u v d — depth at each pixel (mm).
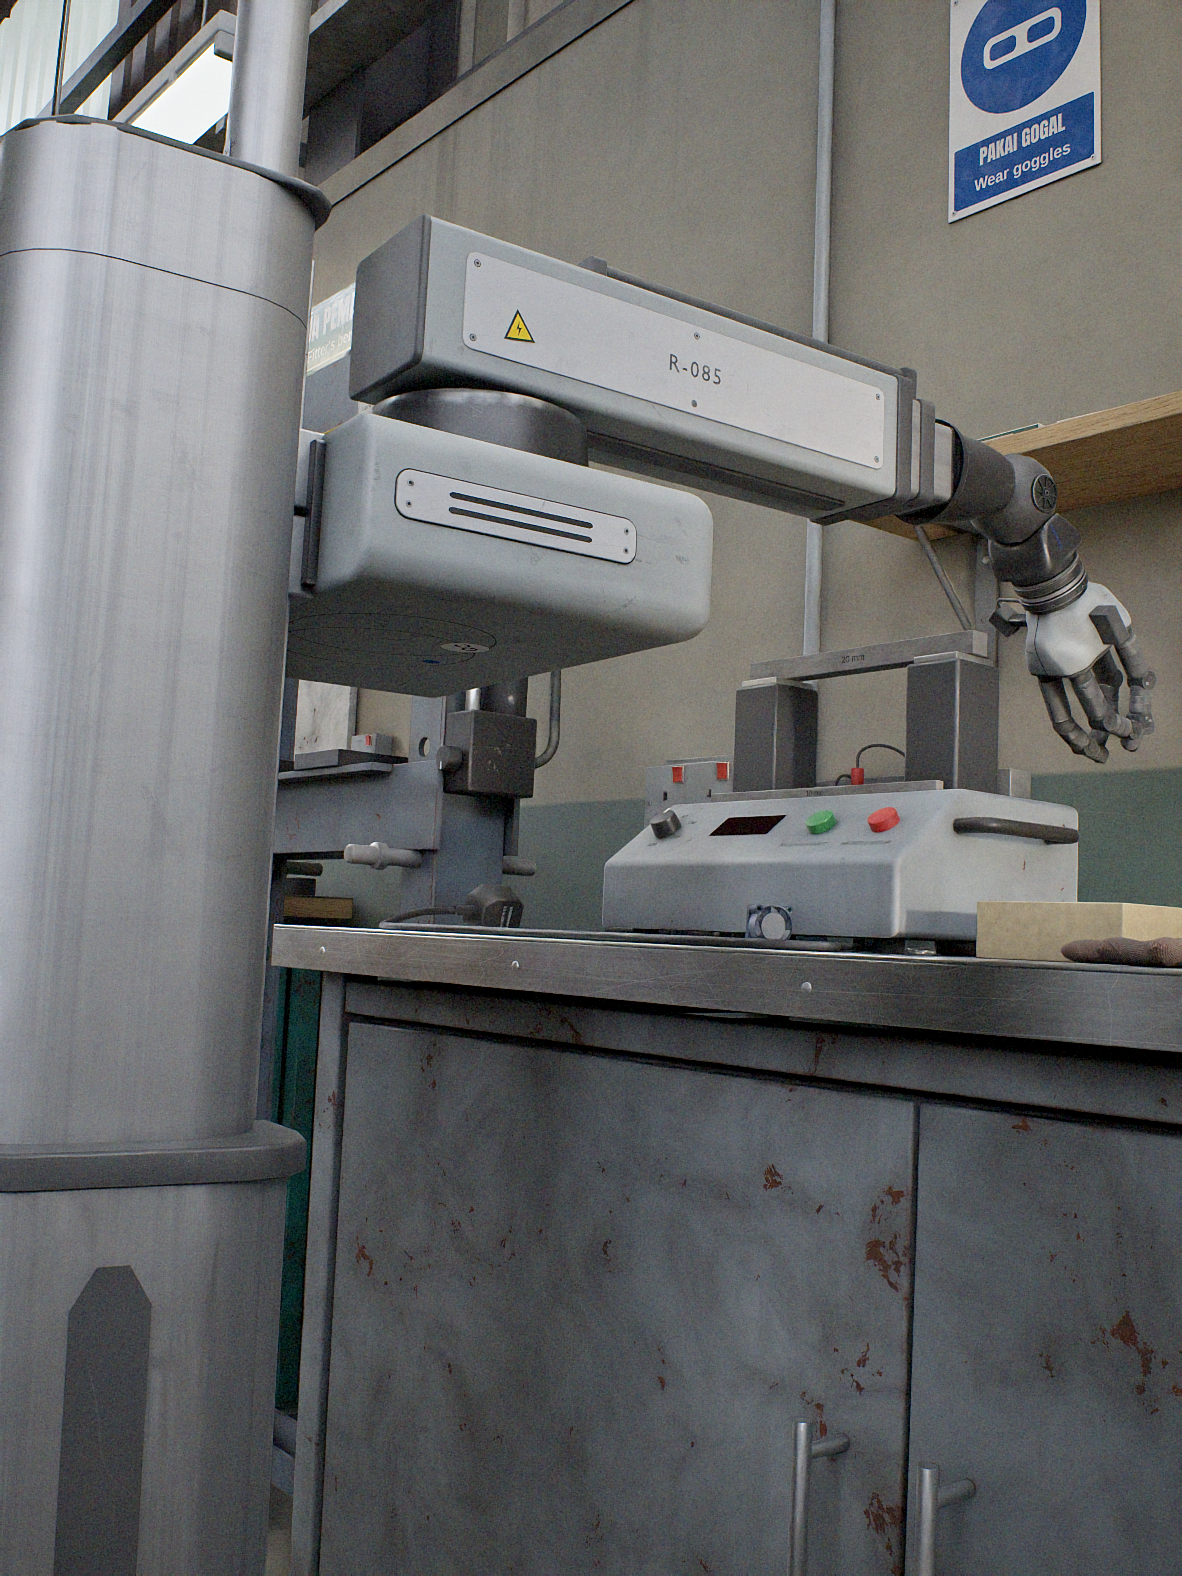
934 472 1136
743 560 2027
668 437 983
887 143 1895
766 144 2072
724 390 998
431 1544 1233
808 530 1907
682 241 2194
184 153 719
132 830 687
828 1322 932
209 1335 668
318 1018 2793
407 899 1886
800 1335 948
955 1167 870
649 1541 1034
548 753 1916
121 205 700
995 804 1178
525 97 2561
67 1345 632
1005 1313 834
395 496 761
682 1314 1032
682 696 2095
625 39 2353
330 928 1370
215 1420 667
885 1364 894
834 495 1093
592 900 2204
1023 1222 831
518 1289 1176
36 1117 656
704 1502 998
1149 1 1611
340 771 1959
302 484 802
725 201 2128
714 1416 999
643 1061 1109
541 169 2500
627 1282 1079
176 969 694
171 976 693
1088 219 1648
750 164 2094
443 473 777
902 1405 882
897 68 1894
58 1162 633
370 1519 1307
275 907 2352
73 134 696
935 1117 885
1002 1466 825
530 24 3032
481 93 2665
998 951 1028
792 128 2034
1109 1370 781
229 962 713
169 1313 657
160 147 712
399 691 1115
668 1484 1026
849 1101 937
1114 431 1373
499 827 1905
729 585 2043
